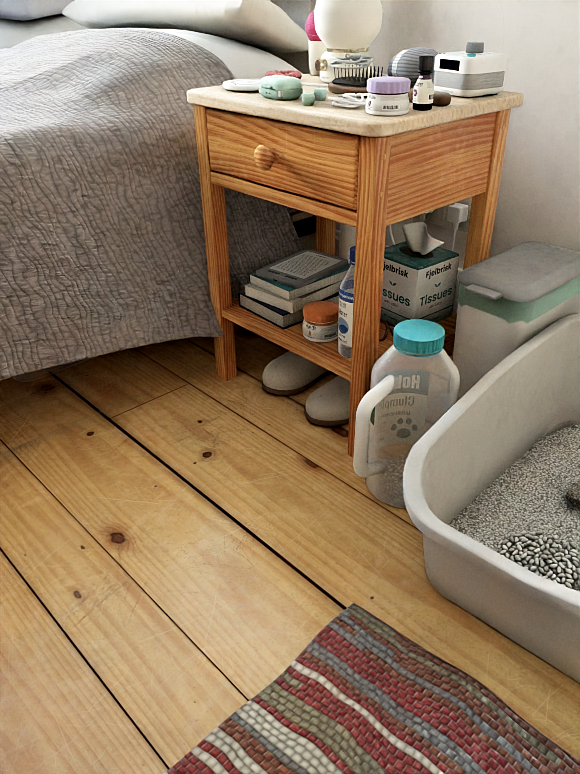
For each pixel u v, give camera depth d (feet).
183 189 4.066
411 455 2.835
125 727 2.458
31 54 4.636
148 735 2.431
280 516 3.412
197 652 2.728
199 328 4.243
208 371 4.684
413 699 2.510
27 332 3.574
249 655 2.713
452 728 2.414
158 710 2.514
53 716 2.498
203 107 3.632
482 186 3.589
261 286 4.133
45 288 3.594
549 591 2.339
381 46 4.431
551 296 3.464
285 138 3.252
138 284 3.952
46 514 3.447
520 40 3.748
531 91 3.809
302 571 3.093
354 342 3.435
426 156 3.157
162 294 4.065
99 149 3.673
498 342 3.508
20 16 5.732
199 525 3.363
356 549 3.208
